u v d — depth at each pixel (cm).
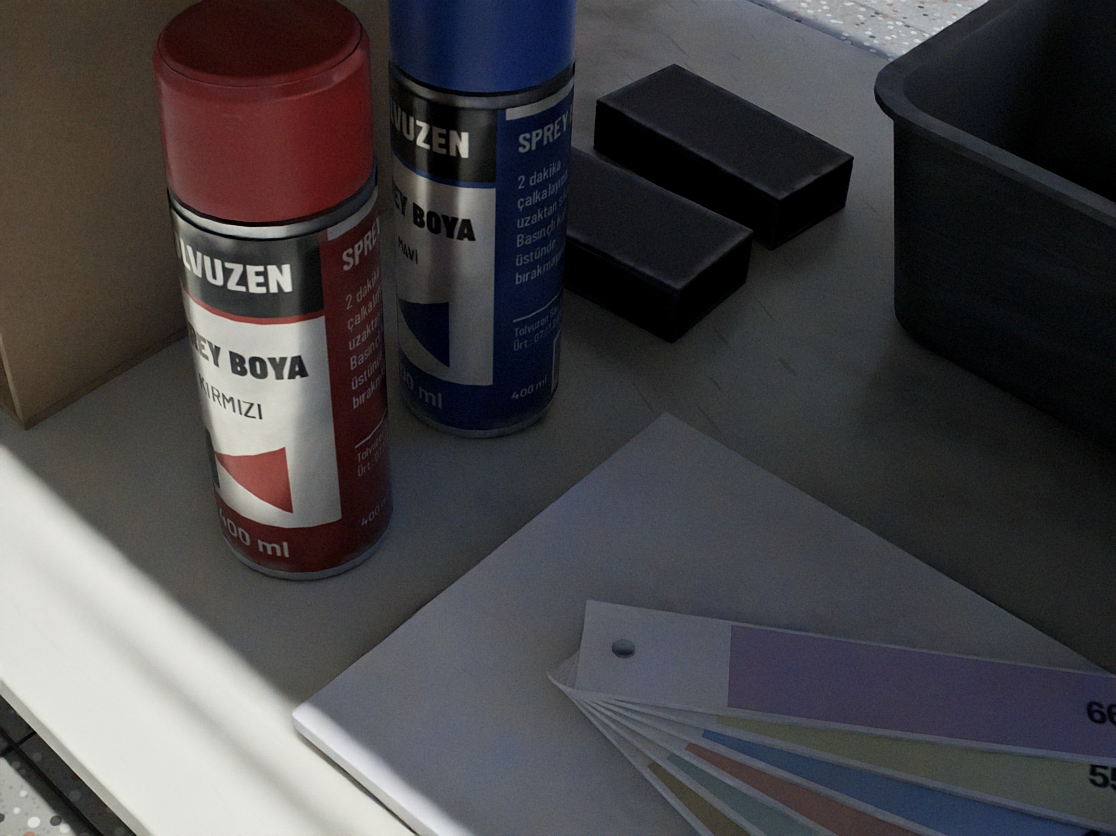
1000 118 67.7
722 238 65.0
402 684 48.0
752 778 44.9
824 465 58.9
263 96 39.8
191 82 40.0
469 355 56.1
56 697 48.7
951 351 63.2
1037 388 60.8
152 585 52.6
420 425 59.6
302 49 41.0
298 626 51.6
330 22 42.2
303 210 42.7
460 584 51.3
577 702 47.2
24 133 51.2
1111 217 51.9
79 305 57.4
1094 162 70.9
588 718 47.3
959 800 44.6
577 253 64.9
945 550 55.7
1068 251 55.3
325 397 47.6
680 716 46.0
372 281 46.8
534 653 49.2
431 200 51.8
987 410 61.8
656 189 67.7
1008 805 44.4
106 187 55.6
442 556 54.4
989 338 61.1
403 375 59.3
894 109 56.6
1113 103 69.0
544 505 56.6
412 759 45.8
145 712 48.5
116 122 54.4
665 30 85.8
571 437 59.5
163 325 61.7
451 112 49.1
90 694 48.9
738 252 66.6
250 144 40.7
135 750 47.3
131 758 47.0
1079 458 59.9
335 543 52.2
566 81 50.4
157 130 56.2
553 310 56.9
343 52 41.1
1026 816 44.3
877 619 50.9
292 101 40.2
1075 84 69.8
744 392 62.0
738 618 50.7
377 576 53.5
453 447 58.8
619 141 73.8
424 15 47.2
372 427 50.4
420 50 48.1
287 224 42.7
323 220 43.3
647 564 52.4
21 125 51.0
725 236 65.2
